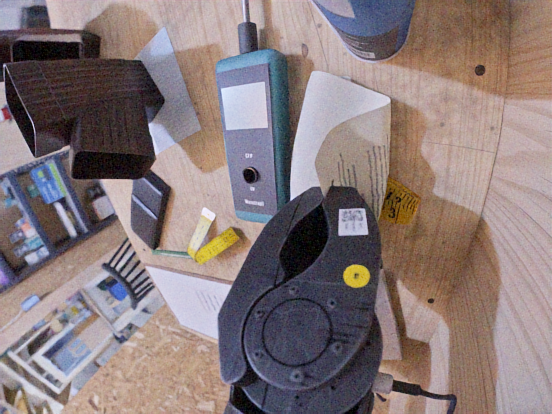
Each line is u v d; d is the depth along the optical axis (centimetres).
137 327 504.7
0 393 159.4
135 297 86.9
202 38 16.3
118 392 50.3
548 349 6.2
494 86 10.0
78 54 22.1
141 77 19.6
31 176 124.0
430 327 23.9
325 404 7.1
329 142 12.4
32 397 247.1
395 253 21.1
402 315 24.9
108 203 190.2
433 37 10.2
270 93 14.9
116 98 16.9
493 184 13.2
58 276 117.4
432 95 12.5
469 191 14.8
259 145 17.8
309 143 15.8
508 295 10.4
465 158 13.7
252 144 18.0
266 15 13.5
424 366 25.0
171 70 19.3
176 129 23.6
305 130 15.5
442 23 9.4
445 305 21.4
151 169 29.6
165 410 46.0
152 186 29.0
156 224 33.7
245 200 21.7
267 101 15.3
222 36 15.7
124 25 17.6
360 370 7.4
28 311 88.1
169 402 47.9
